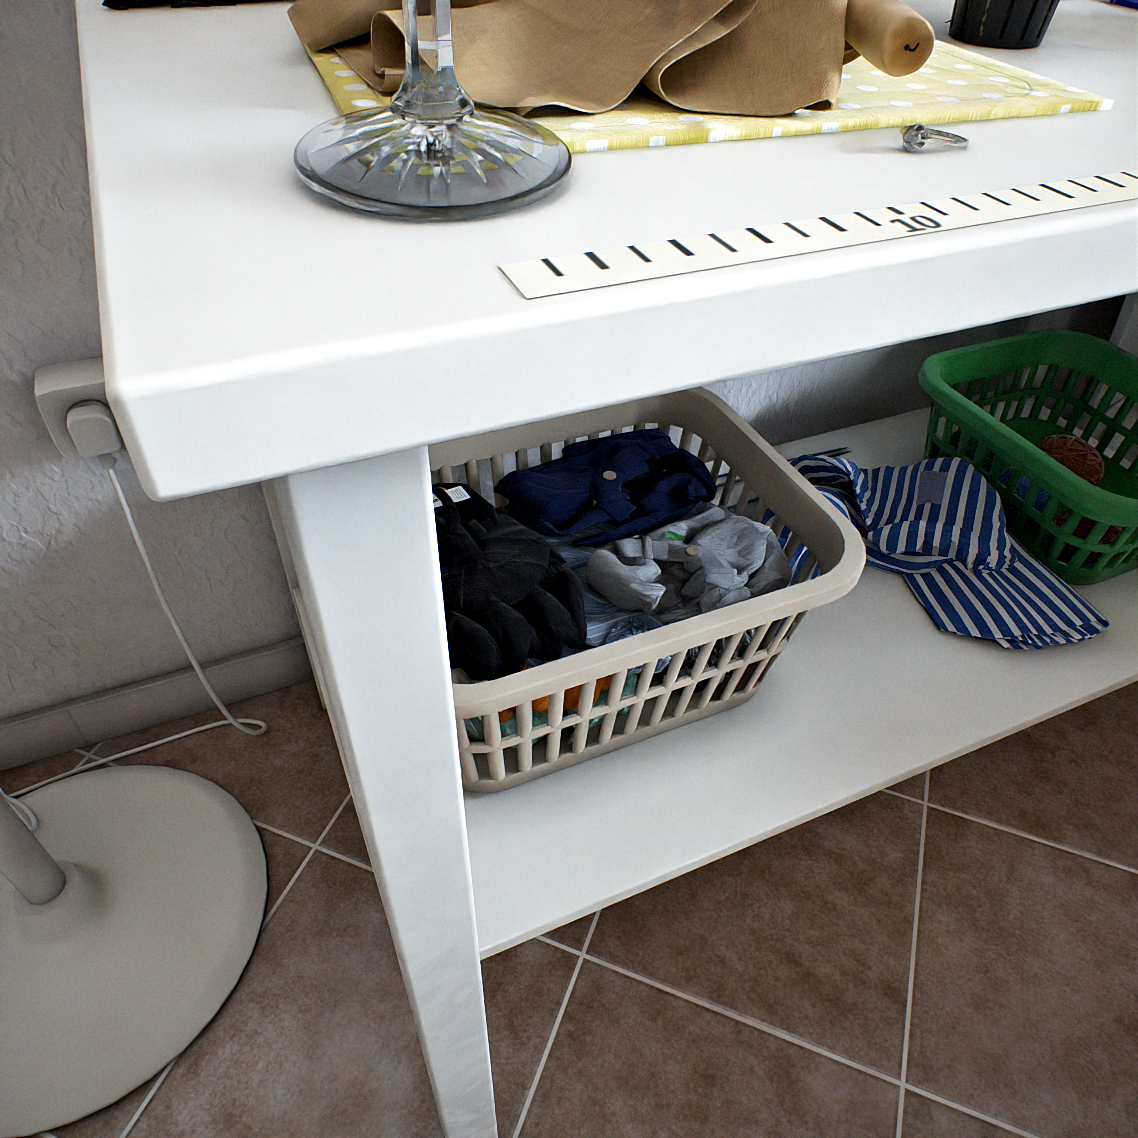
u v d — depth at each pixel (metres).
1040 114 0.264
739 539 0.733
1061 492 0.890
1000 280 0.202
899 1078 0.782
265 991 0.820
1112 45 0.351
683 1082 0.774
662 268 0.172
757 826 0.726
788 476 0.766
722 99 0.251
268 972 0.833
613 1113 0.754
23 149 0.633
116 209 0.186
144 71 0.272
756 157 0.227
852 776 0.767
